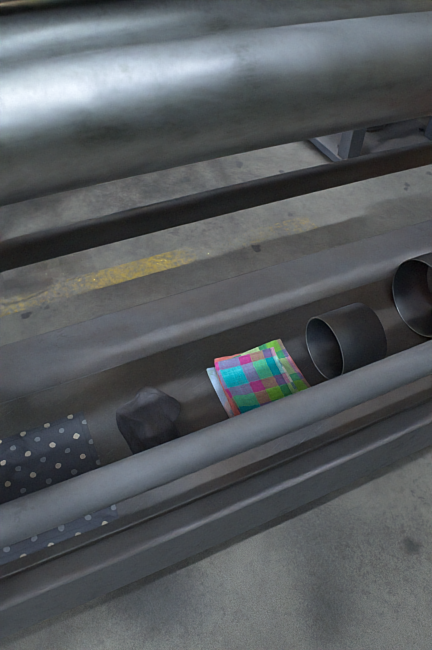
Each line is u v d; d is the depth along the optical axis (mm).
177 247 1613
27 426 932
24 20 440
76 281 1498
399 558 1000
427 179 1927
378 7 555
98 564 790
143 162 404
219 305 1172
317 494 993
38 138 354
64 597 812
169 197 1792
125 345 1086
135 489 638
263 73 401
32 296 1451
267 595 950
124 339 1097
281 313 1140
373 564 992
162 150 400
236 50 398
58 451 900
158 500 848
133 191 1811
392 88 452
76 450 903
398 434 961
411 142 1973
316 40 420
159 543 818
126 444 915
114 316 1140
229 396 959
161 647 887
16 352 1064
